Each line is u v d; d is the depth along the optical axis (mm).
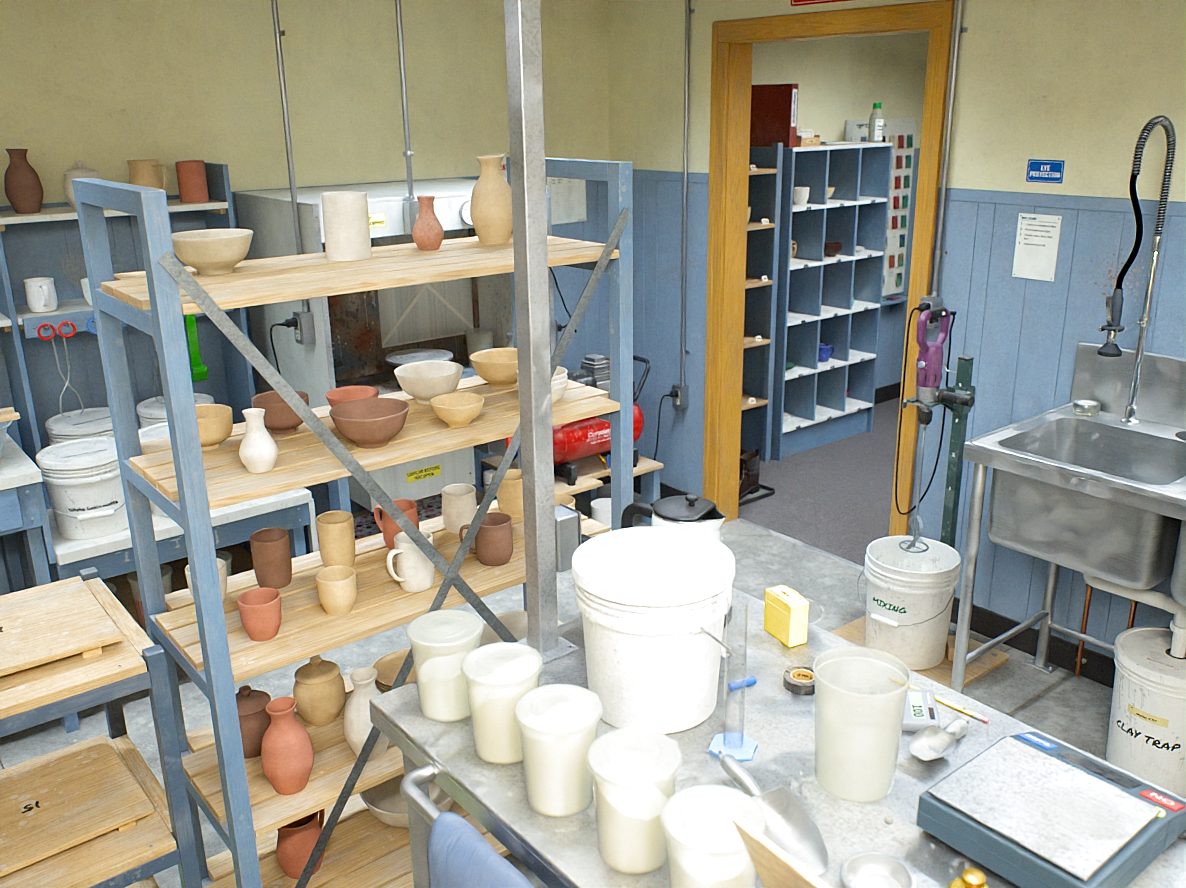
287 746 2056
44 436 3530
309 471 1922
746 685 1711
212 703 1898
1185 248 2921
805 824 1352
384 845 2457
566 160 2306
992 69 3252
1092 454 3110
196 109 3589
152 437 3239
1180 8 2807
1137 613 3248
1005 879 1288
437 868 1420
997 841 1268
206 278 1930
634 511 1945
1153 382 3044
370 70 3947
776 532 4598
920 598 3350
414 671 2475
